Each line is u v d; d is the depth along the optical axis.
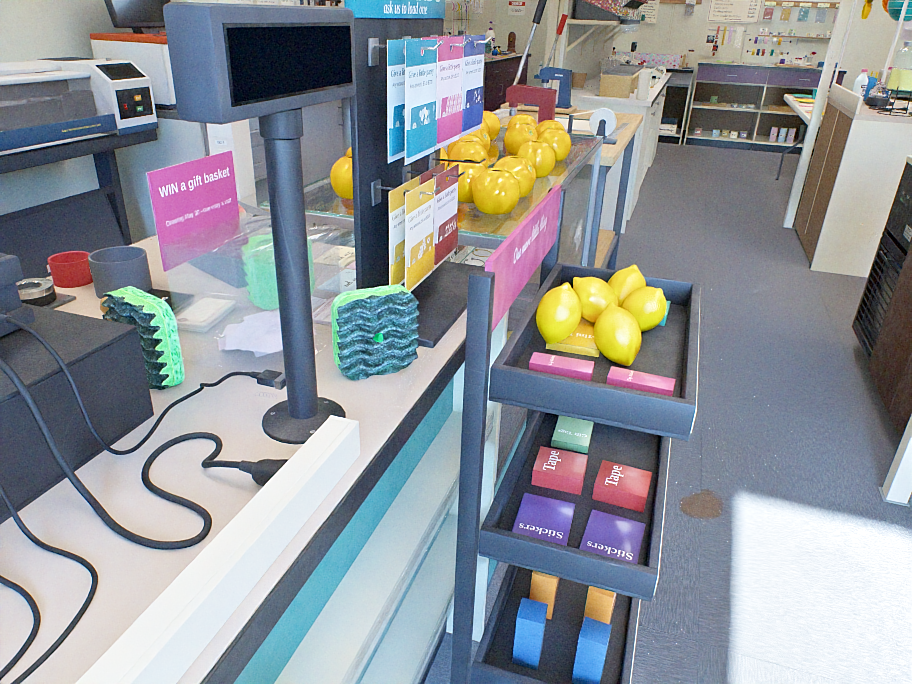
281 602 0.532
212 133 1.307
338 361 0.800
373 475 0.677
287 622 0.785
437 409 1.220
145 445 0.681
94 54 2.879
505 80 7.198
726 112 8.076
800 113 5.063
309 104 0.593
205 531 0.565
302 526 0.583
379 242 0.925
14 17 2.610
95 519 0.582
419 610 1.204
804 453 2.314
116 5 2.805
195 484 0.629
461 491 0.826
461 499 0.831
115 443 0.682
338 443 0.626
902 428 2.256
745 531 1.949
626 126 2.909
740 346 3.058
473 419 0.775
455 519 1.422
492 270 0.714
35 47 2.713
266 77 0.523
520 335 0.842
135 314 0.739
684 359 0.859
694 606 1.694
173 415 0.732
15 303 0.661
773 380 2.778
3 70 2.327
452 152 1.557
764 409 2.567
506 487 0.948
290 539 0.564
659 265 4.020
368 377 0.820
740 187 5.984
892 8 4.308
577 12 4.224
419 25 0.926
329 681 0.783
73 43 2.874
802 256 4.272
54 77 2.366
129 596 0.509
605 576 0.834
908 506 2.076
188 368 0.826
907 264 2.487
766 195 5.743
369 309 0.784
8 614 0.490
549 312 0.849
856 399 2.661
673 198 5.531
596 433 1.149
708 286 3.732
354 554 0.951
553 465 1.017
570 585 1.182
